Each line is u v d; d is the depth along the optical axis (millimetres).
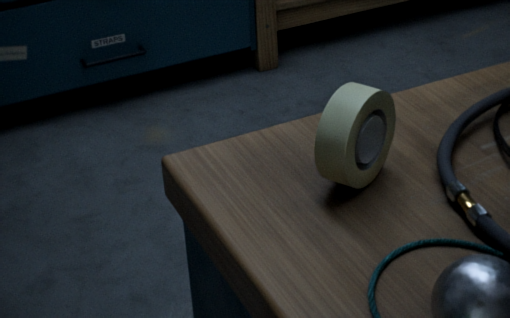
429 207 499
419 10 2895
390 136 525
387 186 518
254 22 2472
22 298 1745
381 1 2657
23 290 1765
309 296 439
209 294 545
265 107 2375
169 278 1787
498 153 545
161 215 1972
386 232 481
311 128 577
